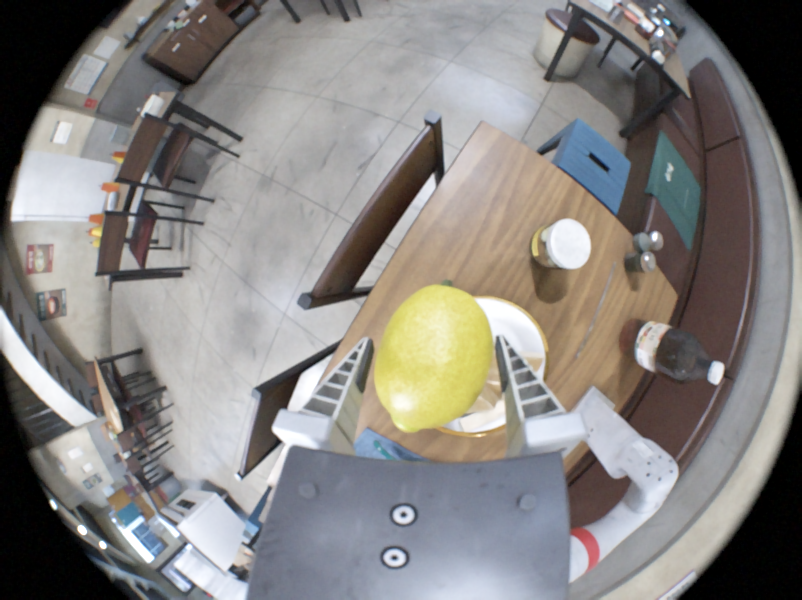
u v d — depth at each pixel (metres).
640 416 0.564
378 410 0.534
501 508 0.052
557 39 0.669
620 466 0.241
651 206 0.615
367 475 0.067
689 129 0.452
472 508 0.054
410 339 0.134
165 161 0.901
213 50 1.149
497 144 0.450
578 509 0.534
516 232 0.463
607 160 0.609
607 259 0.434
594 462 0.646
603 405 0.404
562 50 0.668
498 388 0.389
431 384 0.126
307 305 0.384
